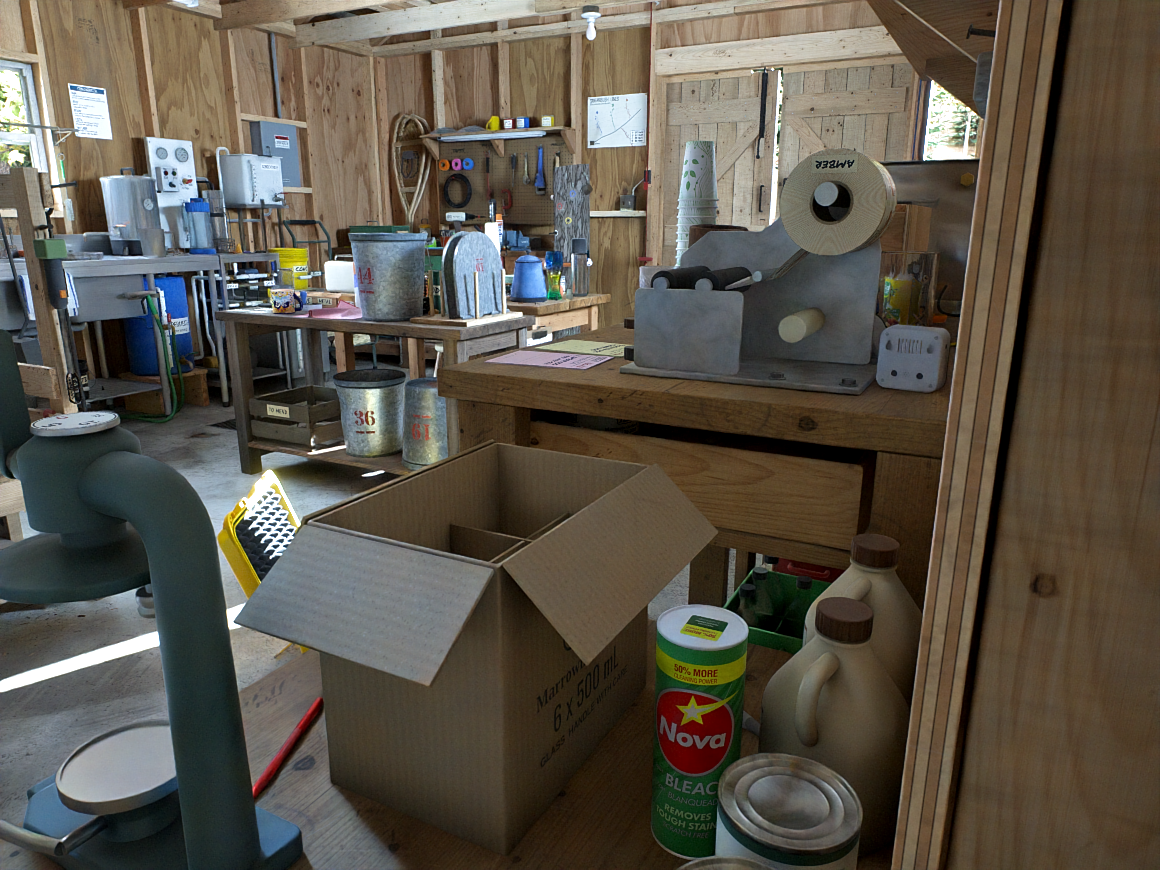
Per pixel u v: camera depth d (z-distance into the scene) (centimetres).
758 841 47.3
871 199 88.7
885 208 88.6
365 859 60.4
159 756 61.1
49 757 168.4
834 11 487.8
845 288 100.9
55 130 440.4
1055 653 24.6
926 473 78.7
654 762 61.2
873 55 475.5
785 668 63.2
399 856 60.7
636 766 70.8
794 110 510.7
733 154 534.9
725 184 543.8
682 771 58.6
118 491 49.9
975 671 26.1
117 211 451.4
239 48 544.8
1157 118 20.5
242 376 346.6
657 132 550.2
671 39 537.3
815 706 56.7
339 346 394.2
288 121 577.4
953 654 20.0
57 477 51.2
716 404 87.2
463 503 80.5
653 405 90.8
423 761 62.4
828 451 124.7
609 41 557.5
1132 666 23.7
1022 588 24.6
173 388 447.7
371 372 346.9
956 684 20.2
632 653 78.3
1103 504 23.1
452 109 628.9
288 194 596.2
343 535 60.1
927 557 80.5
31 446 51.8
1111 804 24.8
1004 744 26.0
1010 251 17.5
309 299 356.9
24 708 185.4
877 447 80.2
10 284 376.8
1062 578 24.0
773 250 104.0
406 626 52.7
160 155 486.4
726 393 89.0
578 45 563.6
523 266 345.4
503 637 56.0
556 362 107.6
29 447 51.8
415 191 647.9
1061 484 23.5
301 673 85.4
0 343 56.0
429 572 55.4
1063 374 22.8
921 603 81.9
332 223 637.8
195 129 523.7
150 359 463.4
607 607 57.6
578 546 60.3
